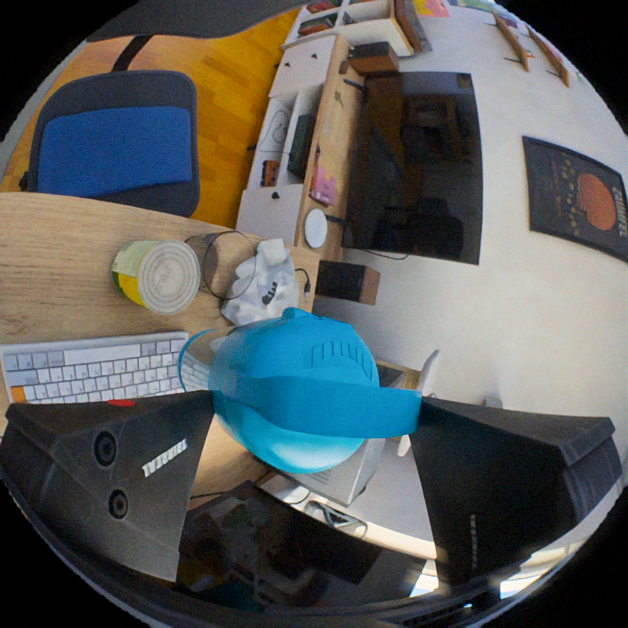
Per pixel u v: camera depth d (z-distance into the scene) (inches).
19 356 6.08
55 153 10.17
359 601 6.73
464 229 34.30
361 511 28.09
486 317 40.05
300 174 44.41
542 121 29.34
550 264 33.34
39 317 7.51
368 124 41.08
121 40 15.46
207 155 41.83
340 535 11.66
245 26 12.64
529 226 34.82
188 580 6.39
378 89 39.42
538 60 22.52
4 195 4.08
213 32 12.37
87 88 9.90
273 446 3.47
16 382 5.79
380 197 40.79
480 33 29.64
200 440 3.79
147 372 12.64
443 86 32.89
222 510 12.17
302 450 3.56
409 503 29.62
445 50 37.20
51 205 6.99
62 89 7.31
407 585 7.53
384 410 2.93
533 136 31.54
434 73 33.22
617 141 15.00
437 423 3.25
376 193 41.11
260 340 3.94
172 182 21.51
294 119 41.27
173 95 17.95
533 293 35.38
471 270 41.28
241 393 3.33
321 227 42.72
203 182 43.00
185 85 18.53
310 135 42.26
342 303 54.06
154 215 12.11
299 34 44.62
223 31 12.66
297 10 42.09
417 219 37.91
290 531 11.61
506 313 38.14
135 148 16.82
